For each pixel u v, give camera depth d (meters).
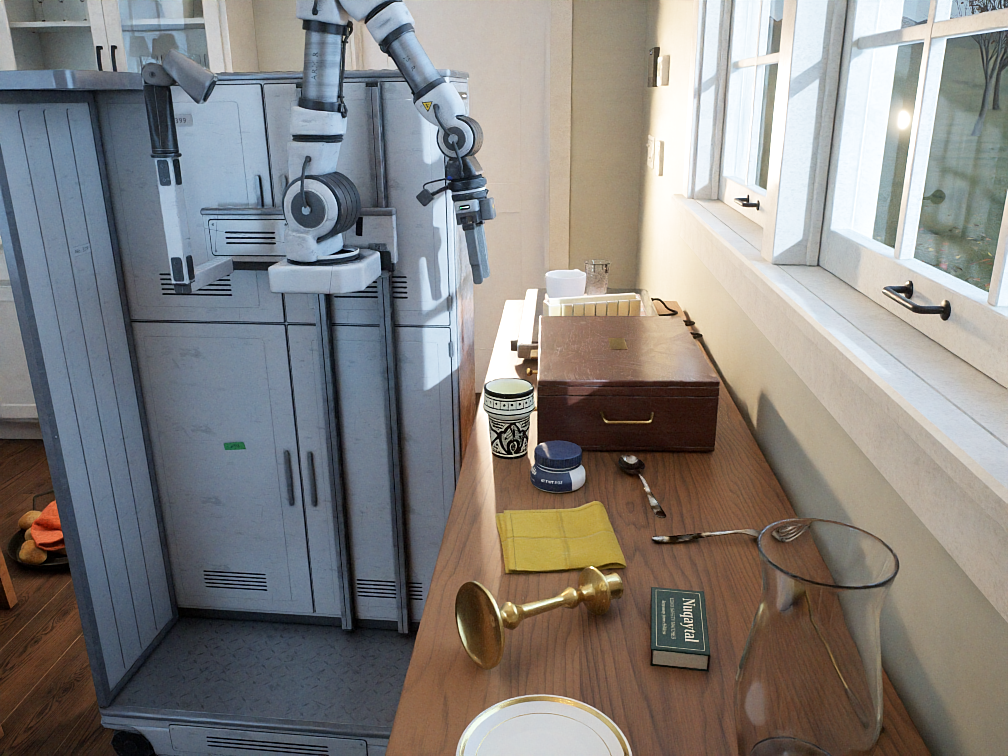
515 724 0.742
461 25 3.546
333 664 1.904
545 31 3.483
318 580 1.994
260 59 3.544
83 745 1.894
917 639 0.789
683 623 0.864
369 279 1.548
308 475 1.904
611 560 1.000
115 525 1.797
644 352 1.421
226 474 1.928
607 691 0.797
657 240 2.914
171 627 2.045
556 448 1.215
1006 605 0.603
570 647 0.861
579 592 0.891
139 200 1.737
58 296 1.586
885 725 0.749
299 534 1.959
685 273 2.261
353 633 2.013
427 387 1.795
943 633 0.737
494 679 0.815
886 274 1.020
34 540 2.711
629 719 0.761
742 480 1.226
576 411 1.306
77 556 1.661
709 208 1.949
